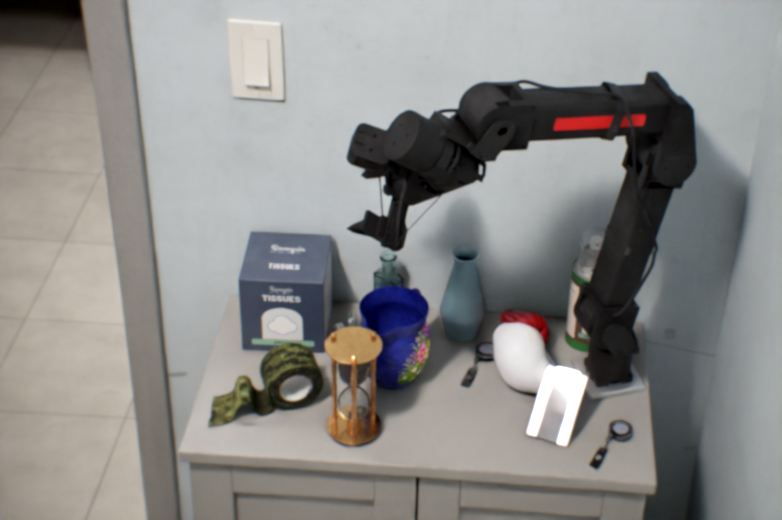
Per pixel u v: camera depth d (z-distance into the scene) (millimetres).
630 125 1660
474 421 1875
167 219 2008
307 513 1887
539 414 1857
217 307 2097
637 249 1800
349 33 1820
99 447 2933
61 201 3652
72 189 3699
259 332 1955
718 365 2060
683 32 1793
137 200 1975
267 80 1853
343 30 1818
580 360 1973
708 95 1844
